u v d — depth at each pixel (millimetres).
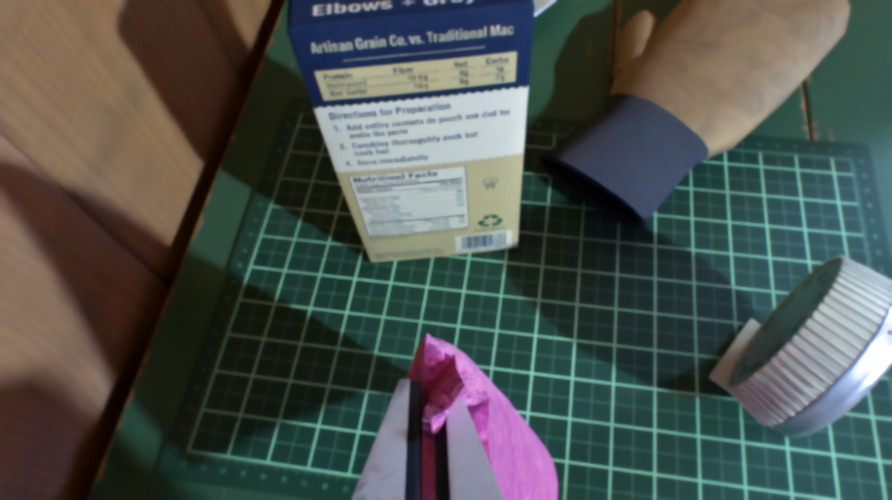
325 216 464
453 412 104
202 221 470
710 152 444
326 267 444
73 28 358
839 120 486
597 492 365
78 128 370
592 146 443
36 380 359
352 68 280
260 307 431
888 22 532
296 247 452
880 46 520
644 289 424
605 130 449
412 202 375
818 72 510
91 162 384
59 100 353
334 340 417
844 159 465
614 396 391
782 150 472
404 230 403
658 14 549
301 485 375
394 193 365
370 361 409
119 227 416
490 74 291
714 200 454
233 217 471
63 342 377
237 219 470
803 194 453
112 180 404
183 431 394
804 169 463
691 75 452
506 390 396
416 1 263
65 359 380
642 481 367
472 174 356
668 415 384
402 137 322
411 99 299
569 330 413
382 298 430
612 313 417
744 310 413
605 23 547
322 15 262
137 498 379
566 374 399
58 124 354
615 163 434
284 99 523
